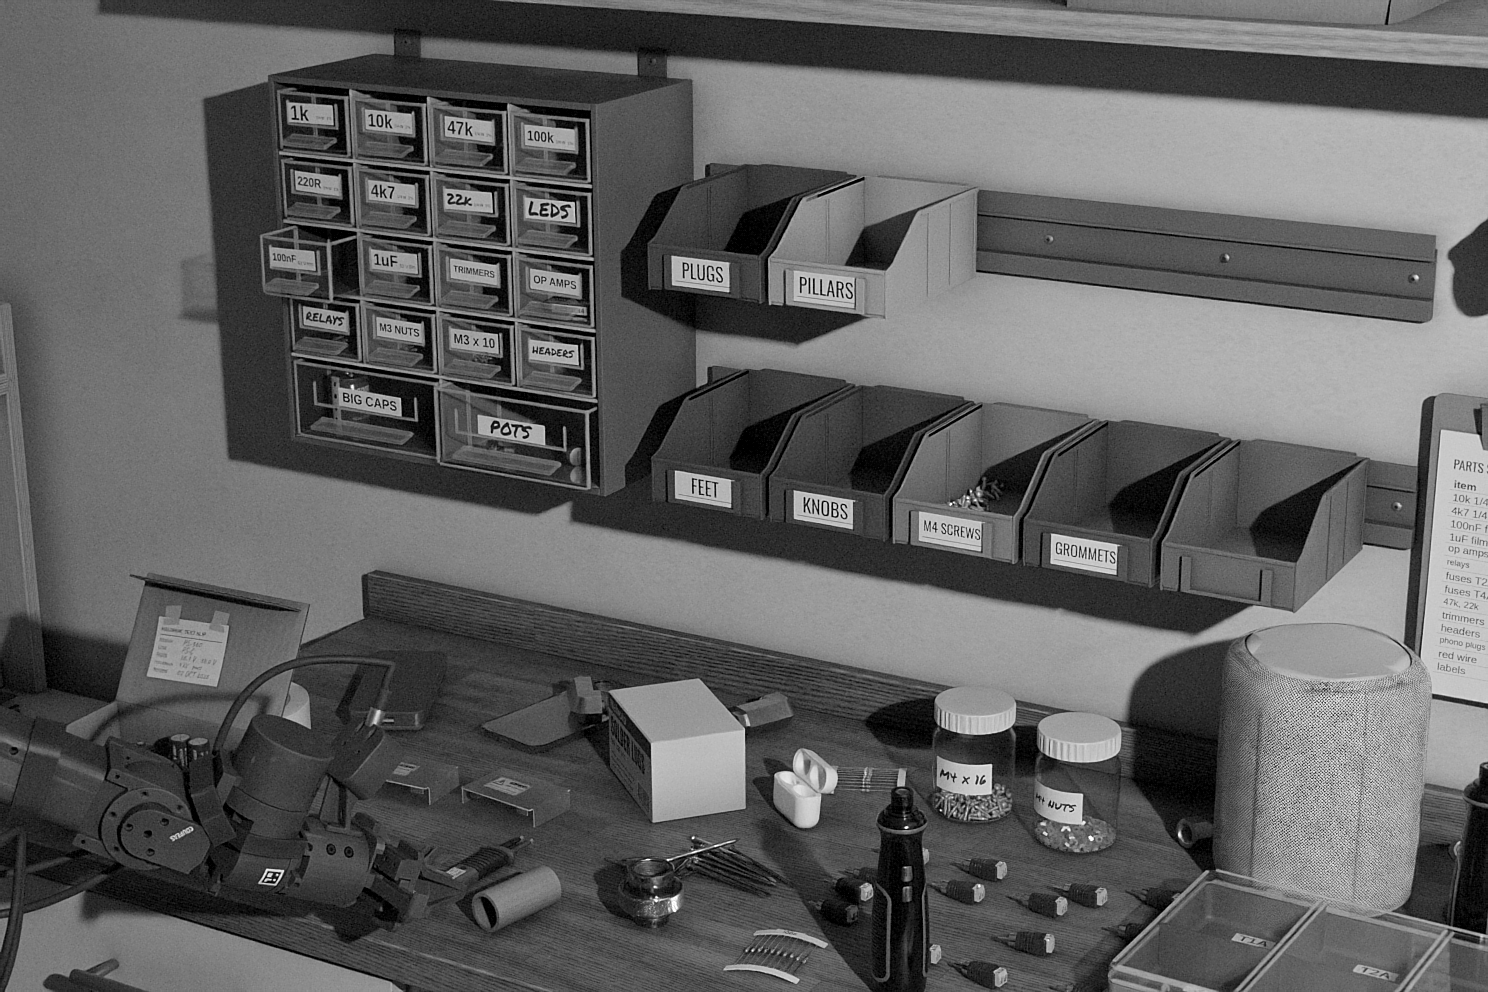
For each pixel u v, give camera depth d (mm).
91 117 2601
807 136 2191
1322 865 1899
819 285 2022
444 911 1959
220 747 1804
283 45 2452
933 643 2264
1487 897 1832
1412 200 1944
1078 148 2069
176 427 2657
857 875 1994
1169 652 2149
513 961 1883
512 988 1858
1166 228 2038
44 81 2620
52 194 2657
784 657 2332
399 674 2367
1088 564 1969
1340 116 1955
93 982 2046
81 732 2186
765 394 2265
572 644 2448
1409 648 1941
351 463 2549
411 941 1913
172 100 2540
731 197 2196
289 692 2280
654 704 2161
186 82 2525
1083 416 2117
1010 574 2206
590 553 2429
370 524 2558
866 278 2001
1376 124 1942
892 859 1791
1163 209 2035
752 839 2075
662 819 2107
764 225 2219
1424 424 1986
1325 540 1934
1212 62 1994
